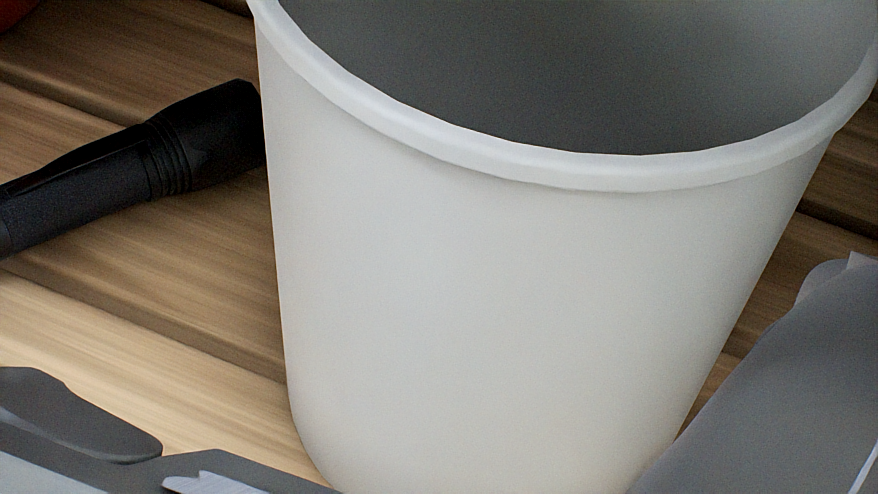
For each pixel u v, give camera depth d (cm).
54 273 53.5
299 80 34.7
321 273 39.4
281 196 39.8
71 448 12.4
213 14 64.0
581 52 49.0
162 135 54.0
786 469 10.1
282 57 34.1
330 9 44.6
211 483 12.3
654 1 46.6
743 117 45.4
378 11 46.5
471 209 33.7
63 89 60.1
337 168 35.4
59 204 52.4
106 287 52.9
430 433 41.5
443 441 41.6
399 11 47.0
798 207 60.1
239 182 57.2
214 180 55.3
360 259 37.3
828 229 58.6
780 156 33.0
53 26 62.5
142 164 53.7
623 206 33.1
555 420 40.2
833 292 13.2
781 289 56.1
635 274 35.3
